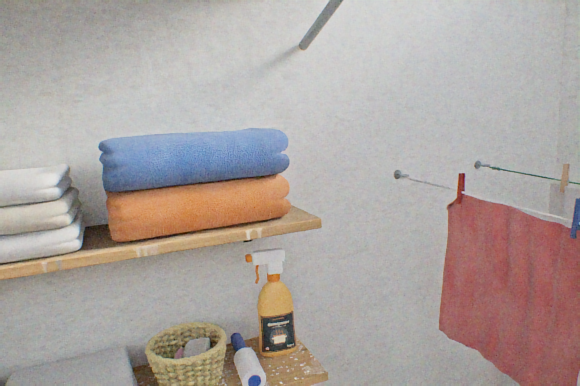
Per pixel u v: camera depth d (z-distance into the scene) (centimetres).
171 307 109.3
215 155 83.2
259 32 106.3
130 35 95.8
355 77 118.0
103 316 103.5
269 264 105.4
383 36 119.2
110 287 103.0
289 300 107.5
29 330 97.9
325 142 117.8
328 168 119.5
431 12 123.6
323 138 117.4
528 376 93.3
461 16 127.7
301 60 111.5
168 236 86.3
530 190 150.3
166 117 101.4
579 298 81.4
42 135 92.6
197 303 111.7
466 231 105.6
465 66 131.2
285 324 107.7
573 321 82.9
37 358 99.5
